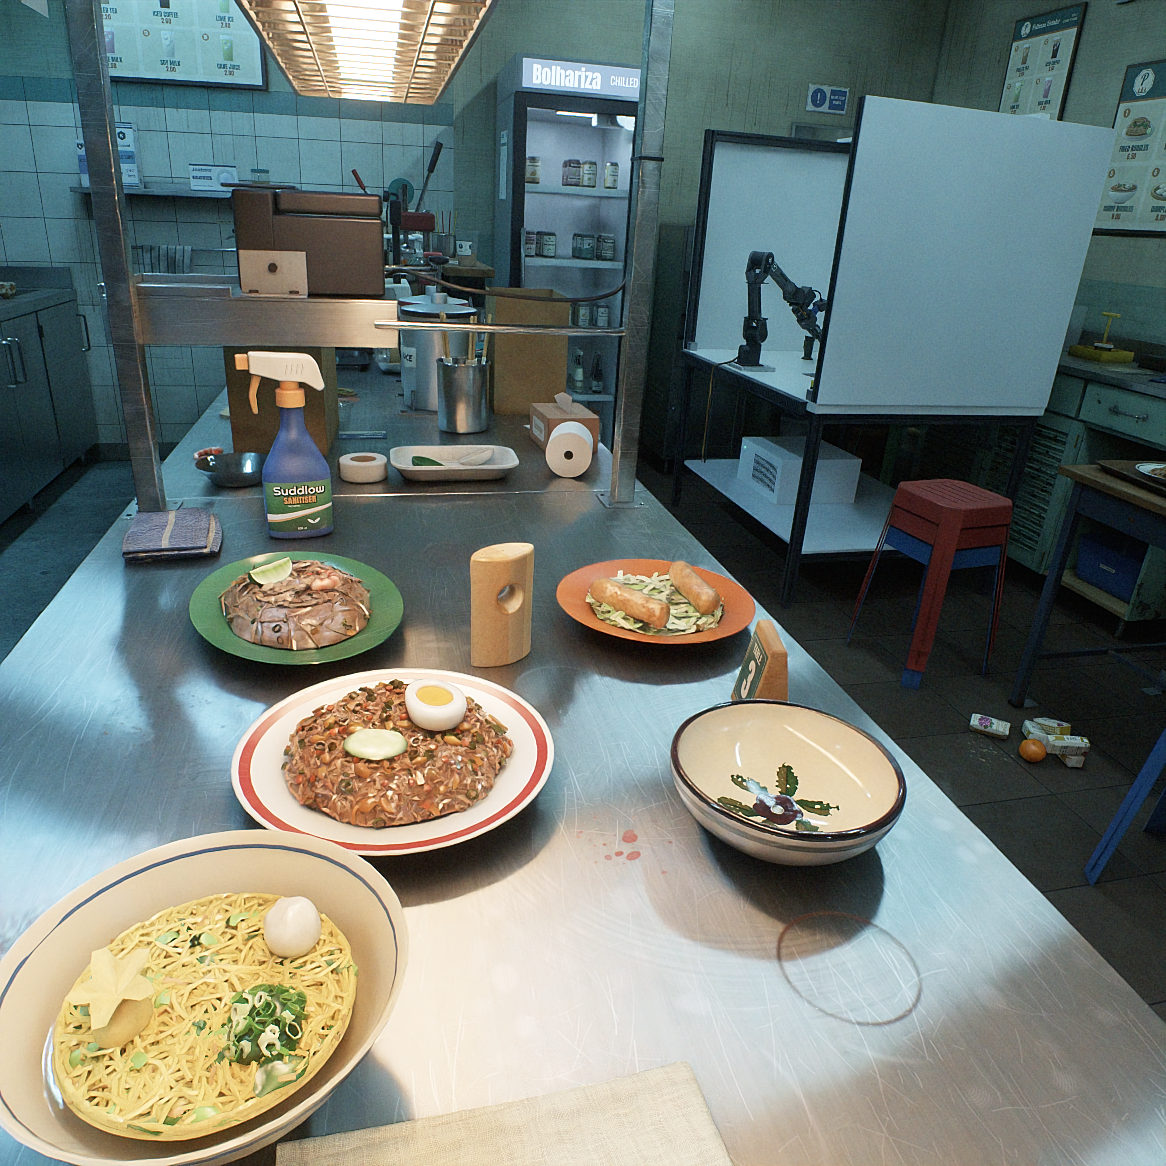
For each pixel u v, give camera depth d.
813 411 2.800
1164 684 2.332
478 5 0.483
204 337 1.042
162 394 4.296
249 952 0.394
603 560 1.024
